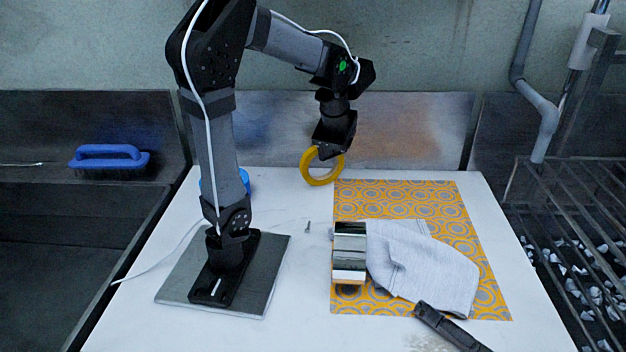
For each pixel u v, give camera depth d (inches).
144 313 24.65
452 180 36.48
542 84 34.87
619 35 24.99
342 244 23.81
